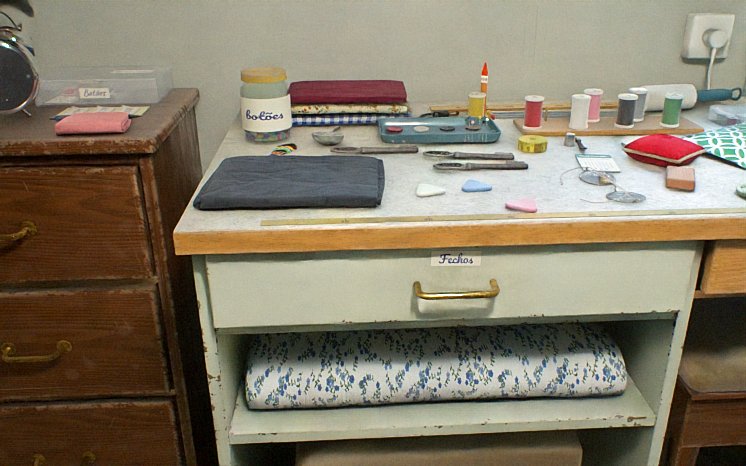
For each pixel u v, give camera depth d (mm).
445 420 983
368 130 1191
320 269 837
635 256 858
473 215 830
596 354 1015
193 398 1265
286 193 853
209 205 840
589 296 877
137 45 1315
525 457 1053
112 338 1143
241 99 1100
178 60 1331
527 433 1064
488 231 813
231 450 978
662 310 893
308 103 1201
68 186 1031
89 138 1003
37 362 1152
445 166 986
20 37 1054
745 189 886
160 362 1168
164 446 1241
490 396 1004
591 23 1352
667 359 951
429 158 1042
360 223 810
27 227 1047
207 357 900
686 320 923
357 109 1207
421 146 1101
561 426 988
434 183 939
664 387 968
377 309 865
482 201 875
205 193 855
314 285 846
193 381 1269
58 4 1276
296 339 1051
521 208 840
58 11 1281
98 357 1156
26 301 1105
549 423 984
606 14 1346
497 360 1006
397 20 1326
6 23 1284
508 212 841
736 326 1139
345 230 801
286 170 925
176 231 793
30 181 1022
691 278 897
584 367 1003
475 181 929
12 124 1077
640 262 862
